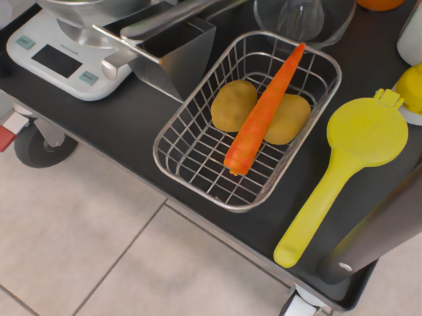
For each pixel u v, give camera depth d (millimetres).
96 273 626
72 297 612
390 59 515
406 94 444
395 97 419
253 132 415
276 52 534
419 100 436
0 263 644
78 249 646
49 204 686
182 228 651
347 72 511
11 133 591
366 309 581
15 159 732
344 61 519
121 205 677
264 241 412
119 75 505
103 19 466
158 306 597
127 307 599
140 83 523
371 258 272
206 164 460
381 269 605
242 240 392
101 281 621
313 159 455
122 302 603
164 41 437
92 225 663
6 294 622
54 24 547
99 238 652
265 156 460
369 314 578
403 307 581
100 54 520
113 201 682
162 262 627
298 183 441
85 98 498
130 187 692
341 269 323
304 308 454
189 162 462
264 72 520
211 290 602
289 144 459
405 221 200
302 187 439
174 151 471
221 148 469
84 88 495
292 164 453
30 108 485
